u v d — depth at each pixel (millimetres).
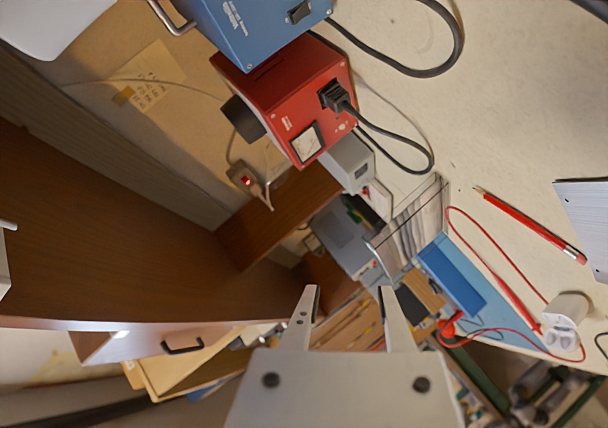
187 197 636
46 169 309
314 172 788
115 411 987
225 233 791
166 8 349
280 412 83
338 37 301
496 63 161
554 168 176
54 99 307
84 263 279
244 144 680
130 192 505
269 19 222
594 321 230
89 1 86
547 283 277
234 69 340
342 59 308
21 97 272
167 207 615
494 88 178
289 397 89
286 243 1293
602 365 254
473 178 283
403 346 134
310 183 781
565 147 156
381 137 414
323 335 1370
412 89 264
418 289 711
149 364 681
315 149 405
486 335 658
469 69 185
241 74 334
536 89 148
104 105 394
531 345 426
